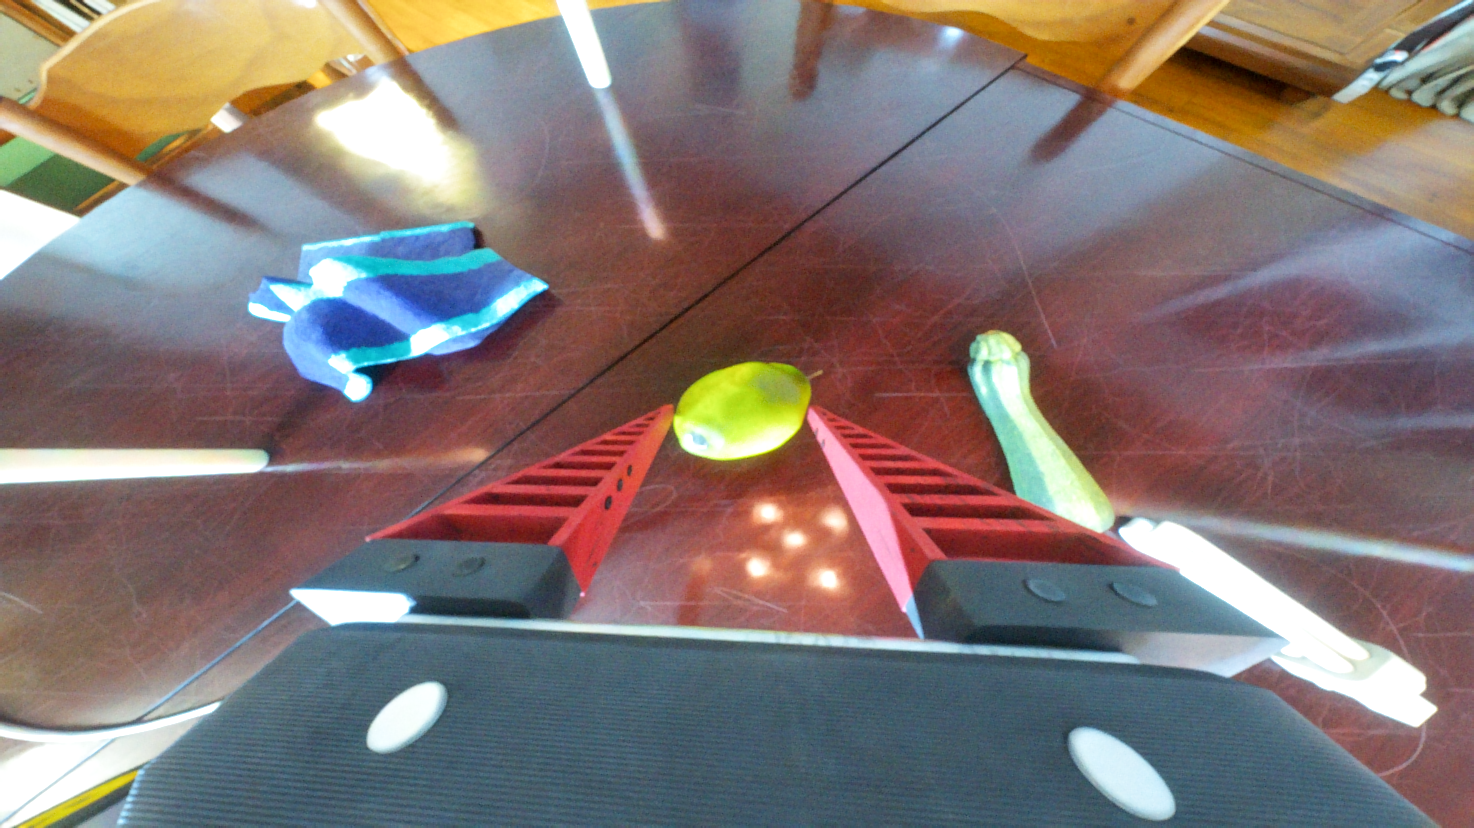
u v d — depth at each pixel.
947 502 0.071
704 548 0.221
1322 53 1.013
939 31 0.307
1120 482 0.215
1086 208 0.259
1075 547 0.062
